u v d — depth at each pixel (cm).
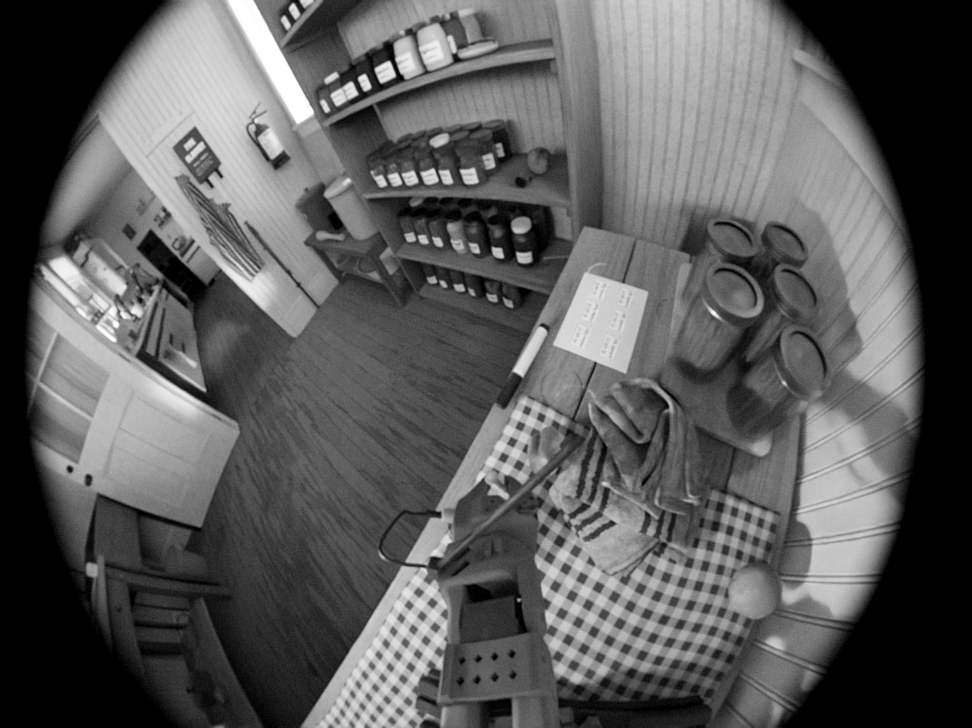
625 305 40.4
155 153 71.5
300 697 72.1
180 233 339.9
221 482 150.5
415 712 21.3
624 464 25.6
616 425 28.6
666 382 31.9
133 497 88.9
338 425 141.8
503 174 81.0
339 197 116.1
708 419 27.8
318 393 158.2
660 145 59.6
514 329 137.8
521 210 111.9
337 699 23.0
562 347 40.4
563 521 29.5
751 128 38.3
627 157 69.0
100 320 140.5
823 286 23.0
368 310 180.0
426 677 21.7
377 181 99.0
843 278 17.9
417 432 126.3
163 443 112.1
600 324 40.3
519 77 65.7
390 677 24.2
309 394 160.4
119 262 231.8
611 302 41.5
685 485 23.5
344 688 23.9
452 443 119.0
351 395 149.0
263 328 224.3
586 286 44.3
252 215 137.9
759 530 20.2
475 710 7.7
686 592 20.9
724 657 15.0
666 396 25.9
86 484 57.0
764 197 47.8
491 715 8.5
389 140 103.6
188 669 61.8
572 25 34.7
